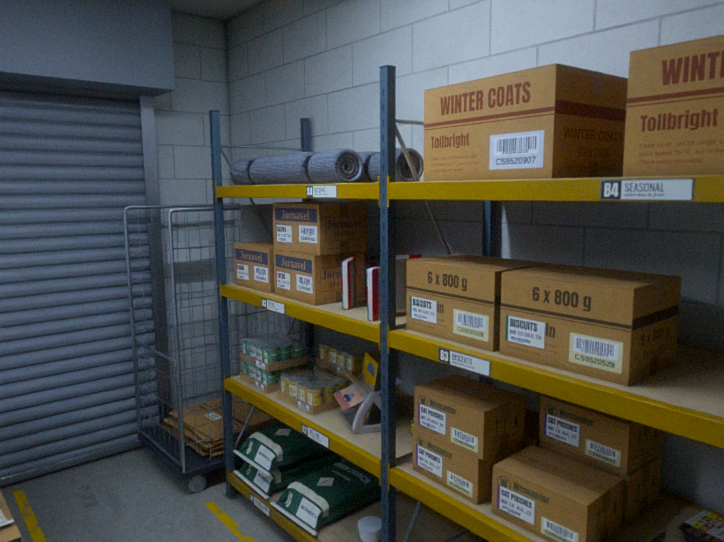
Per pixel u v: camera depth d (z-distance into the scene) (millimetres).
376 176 2404
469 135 1752
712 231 1762
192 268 4057
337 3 3049
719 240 1749
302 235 2522
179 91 3866
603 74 1634
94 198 3534
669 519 1767
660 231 1881
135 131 3645
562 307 1556
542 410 1939
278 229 2660
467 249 2522
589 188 1394
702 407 1298
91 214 3529
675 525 1735
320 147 3294
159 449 3451
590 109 1614
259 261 2832
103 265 3609
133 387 3820
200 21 3906
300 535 2650
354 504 2789
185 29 3847
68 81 3158
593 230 2060
